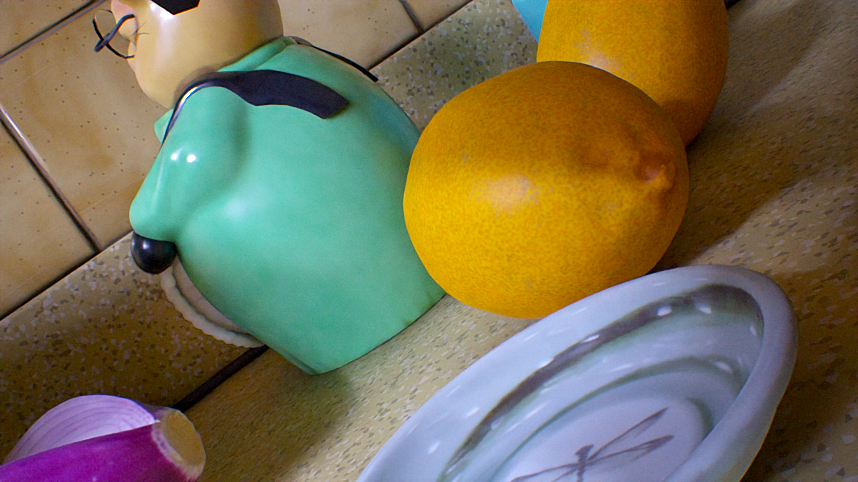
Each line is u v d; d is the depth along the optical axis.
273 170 0.358
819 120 0.305
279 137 0.360
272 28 0.390
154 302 0.501
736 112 0.371
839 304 0.197
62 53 0.508
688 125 0.348
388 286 0.373
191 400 0.494
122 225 0.518
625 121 0.242
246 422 0.400
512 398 0.216
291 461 0.319
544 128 0.241
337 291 0.368
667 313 0.200
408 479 0.204
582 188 0.236
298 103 0.366
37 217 0.505
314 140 0.362
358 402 0.333
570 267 0.243
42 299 0.485
